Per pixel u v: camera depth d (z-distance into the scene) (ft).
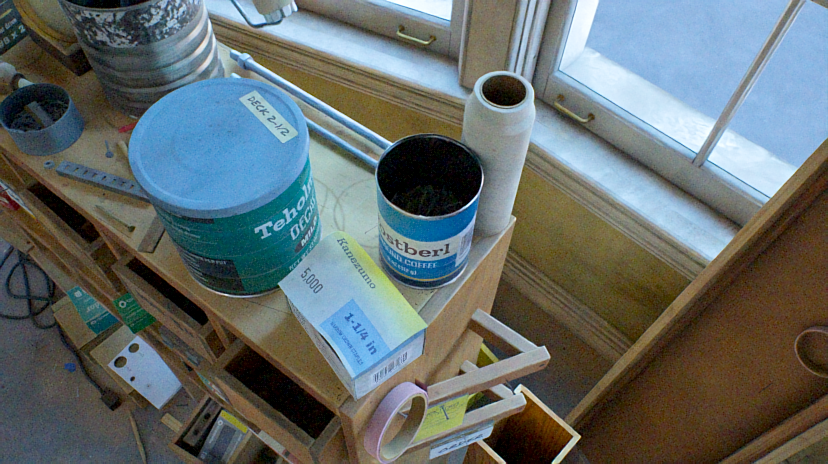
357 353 1.945
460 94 4.967
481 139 2.017
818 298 3.390
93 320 5.518
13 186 3.325
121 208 2.479
